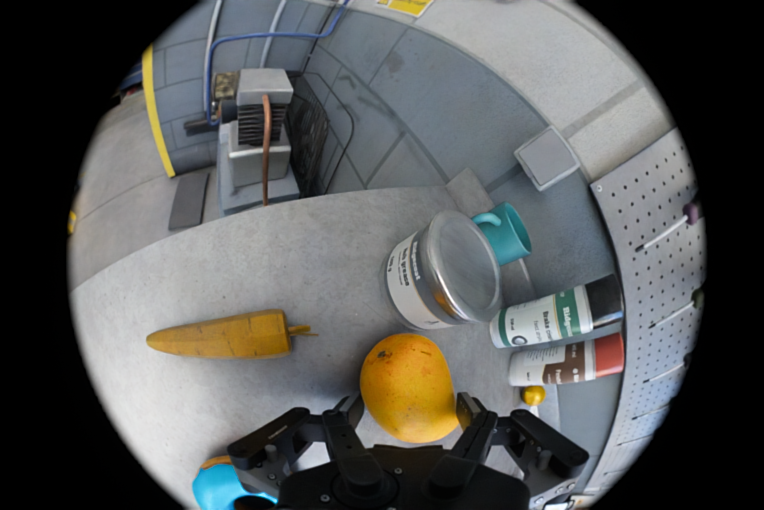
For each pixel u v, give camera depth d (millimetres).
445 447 138
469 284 133
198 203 717
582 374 132
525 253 193
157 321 62
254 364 98
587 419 159
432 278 121
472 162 289
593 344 137
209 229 109
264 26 256
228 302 103
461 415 92
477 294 134
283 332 93
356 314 155
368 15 241
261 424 80
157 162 545
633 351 97
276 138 386
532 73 134
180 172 661
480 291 138
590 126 112
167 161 513
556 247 223
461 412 93
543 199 219
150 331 55
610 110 70
